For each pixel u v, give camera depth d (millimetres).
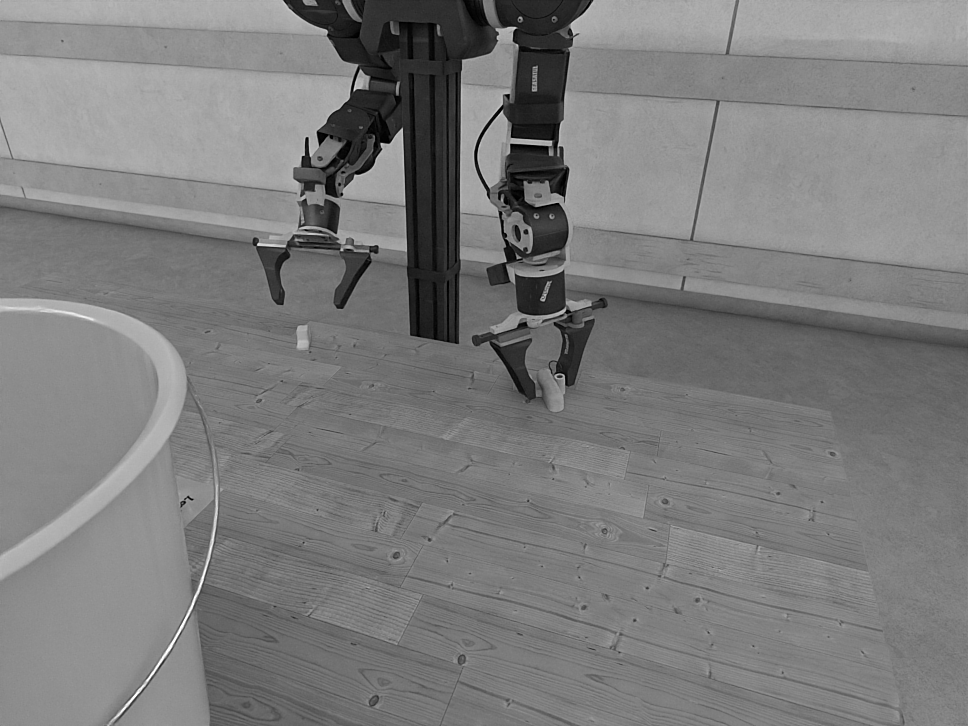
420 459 693
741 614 529
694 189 2547
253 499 635
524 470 681
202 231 3410
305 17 881
